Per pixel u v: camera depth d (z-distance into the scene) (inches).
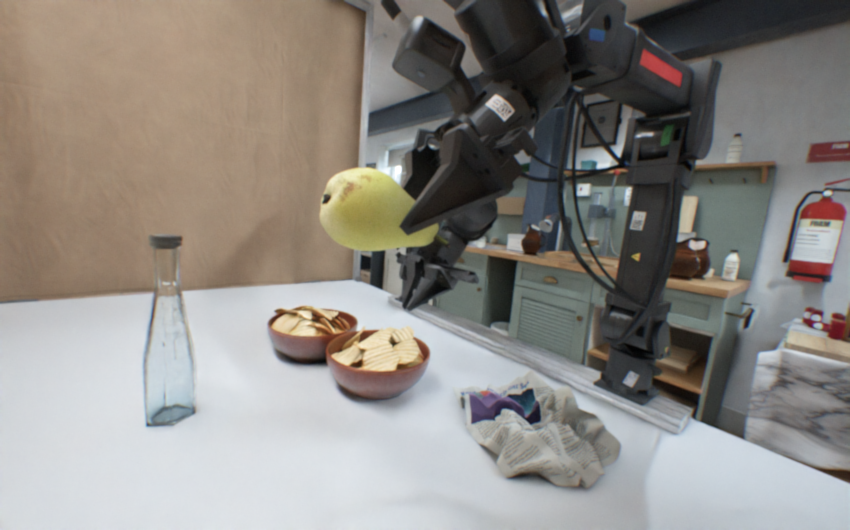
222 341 25.26
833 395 43.79
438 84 11.23
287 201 43.13
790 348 47.55
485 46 10.79
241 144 39.69
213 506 11.70
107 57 31.82
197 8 35.03
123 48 32.26
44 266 31.21
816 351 45.76
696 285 62.88
